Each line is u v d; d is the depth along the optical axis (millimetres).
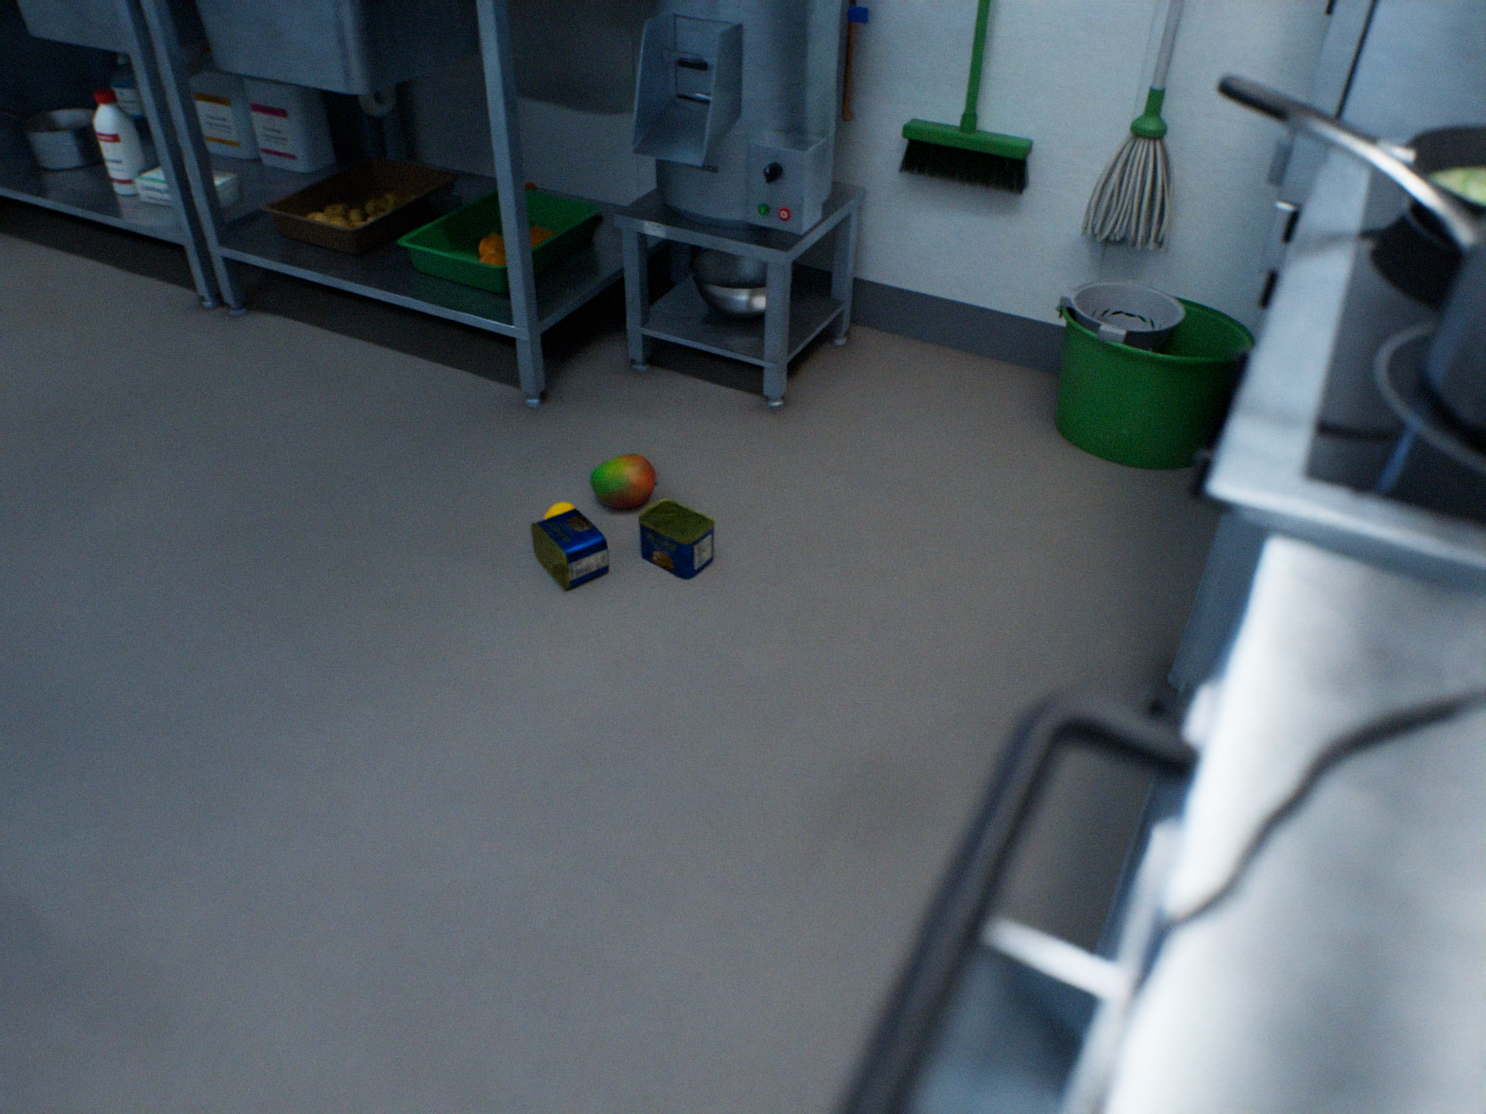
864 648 1891
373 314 2800
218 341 2685
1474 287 729
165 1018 1359
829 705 1789
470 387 2531
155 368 2582
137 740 1706
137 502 2179
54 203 2885
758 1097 1300
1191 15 2087
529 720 1754
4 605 1940
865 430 2416
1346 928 425
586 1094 1300
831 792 1653
